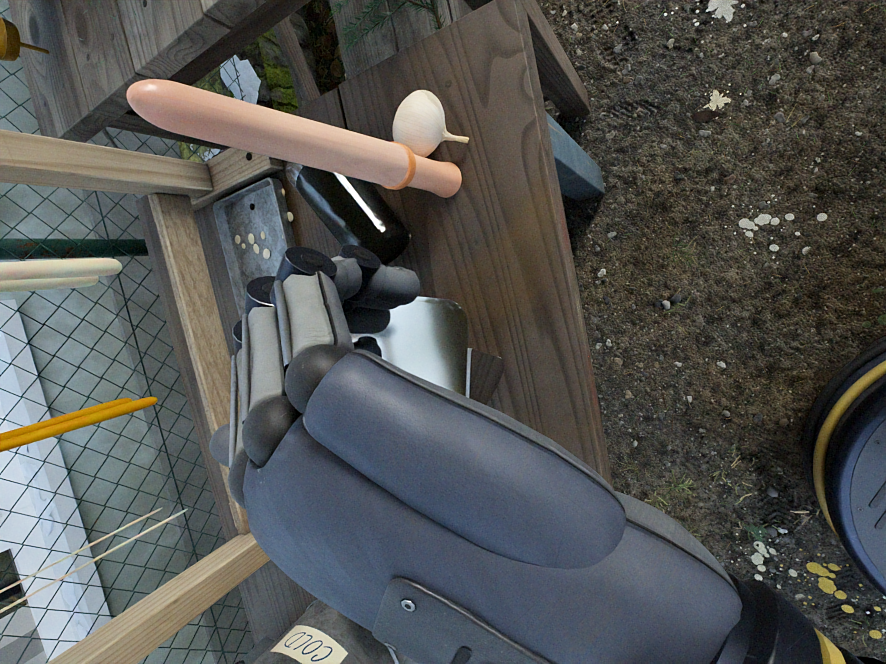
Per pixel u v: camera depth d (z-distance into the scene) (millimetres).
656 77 930
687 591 72
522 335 423
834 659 71
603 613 70
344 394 76
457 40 400
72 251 796
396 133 387
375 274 127
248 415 93
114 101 515
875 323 836
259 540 100
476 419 79
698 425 1017
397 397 78
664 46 913
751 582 90
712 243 939
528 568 74
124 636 410
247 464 98
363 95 457
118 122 626
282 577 682
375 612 88
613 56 961
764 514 985
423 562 78
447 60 408
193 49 453
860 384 726
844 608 944
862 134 796
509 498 73
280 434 89
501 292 425
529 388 430
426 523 78
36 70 567
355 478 81
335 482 82
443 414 78
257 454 89
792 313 895
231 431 116
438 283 456
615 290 1050
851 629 945
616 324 1063
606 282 1056
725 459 1003
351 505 80
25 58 575
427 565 77
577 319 404
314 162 267
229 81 1216
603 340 1085
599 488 78
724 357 967
